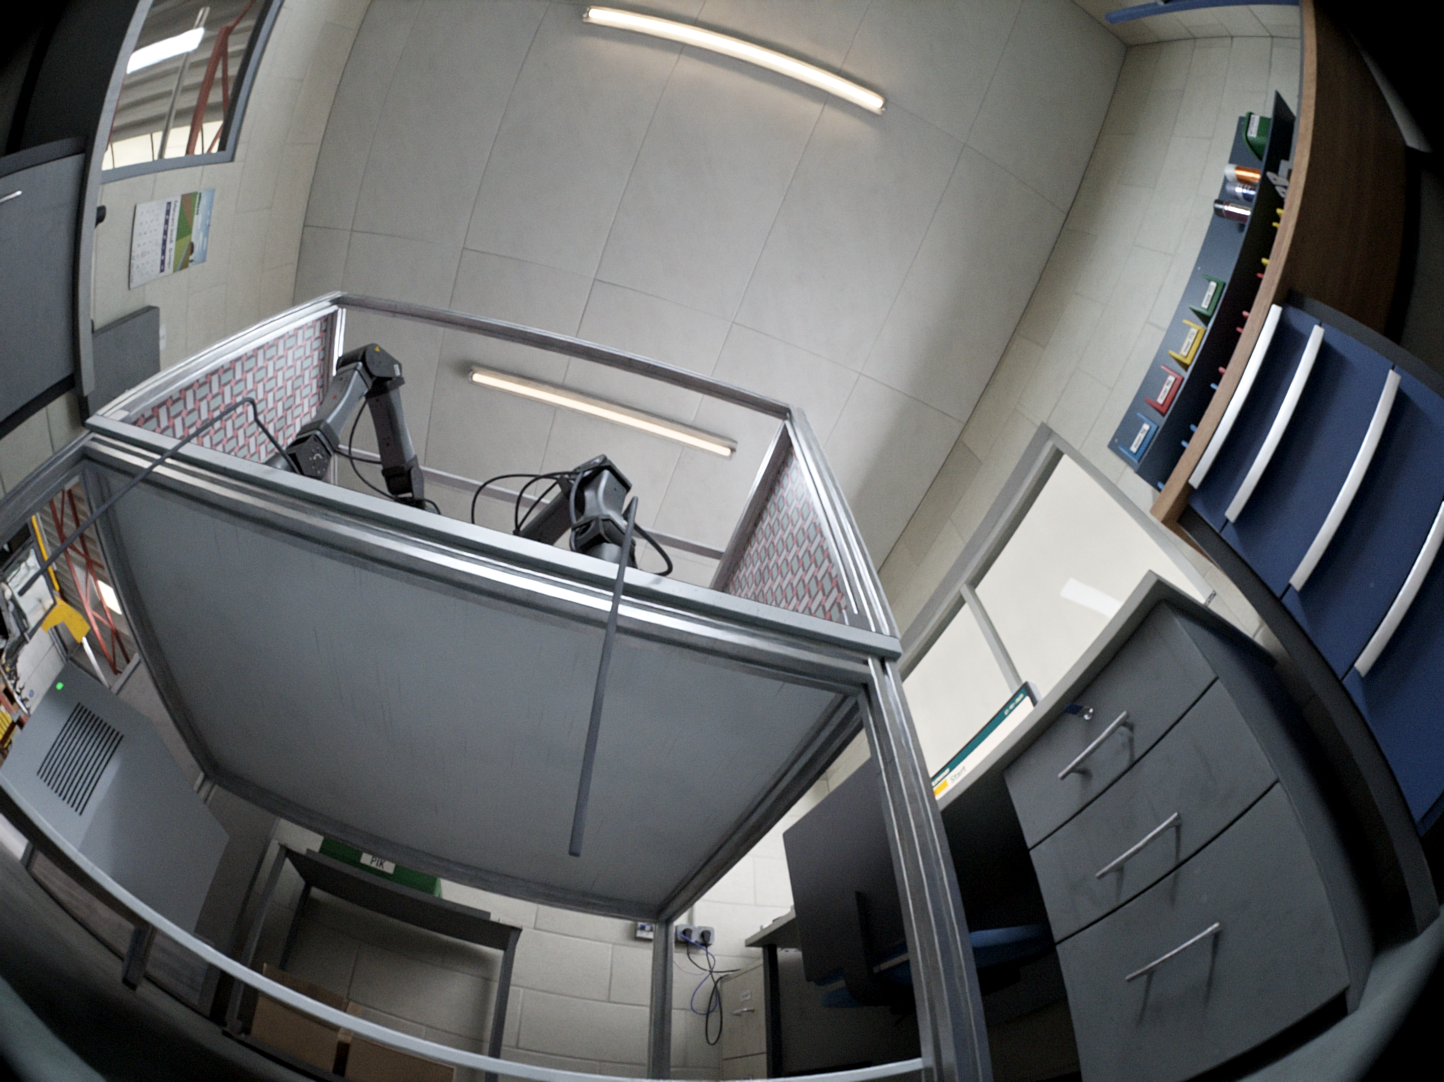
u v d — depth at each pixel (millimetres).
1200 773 457
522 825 1007
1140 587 631
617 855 1068
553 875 1158
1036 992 983
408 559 578
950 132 1629
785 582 1240
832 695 756
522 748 845
